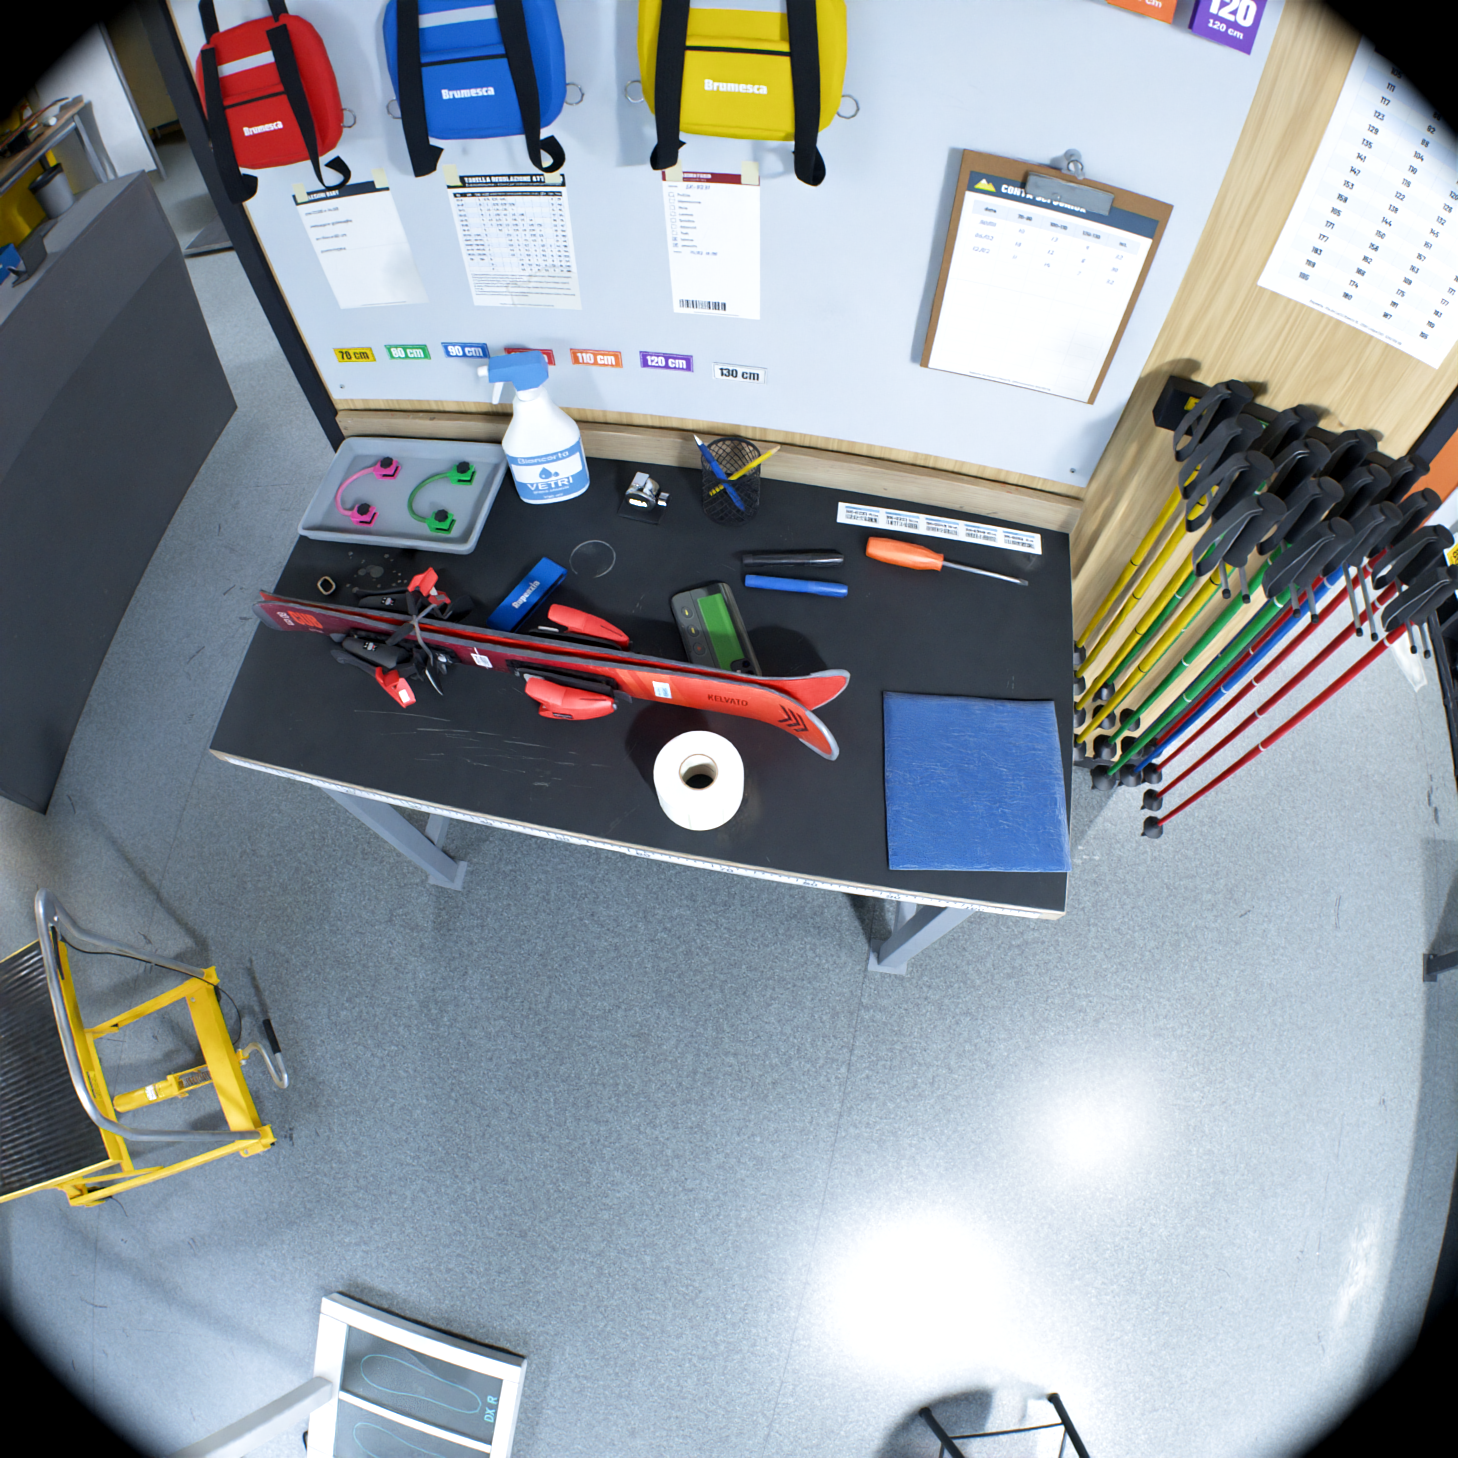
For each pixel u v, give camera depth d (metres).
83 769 1.988
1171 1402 1.274
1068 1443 1.261
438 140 0.727
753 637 1.091
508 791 1.009
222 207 0.817
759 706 0.995
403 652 1.021
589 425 1.170
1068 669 1.068
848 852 0.974
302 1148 1.598
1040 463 1.051
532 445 1.065
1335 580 0.823
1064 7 0.478
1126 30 0.478
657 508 1.172
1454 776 1.917
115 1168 1.523
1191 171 0.594
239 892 1.851
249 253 0.899
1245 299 0.731
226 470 2.430
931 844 0.971
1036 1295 1.449
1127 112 0.561
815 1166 1.607
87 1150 1.007
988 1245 1.512
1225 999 1.710
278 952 1.793
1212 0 0.396
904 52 0.572
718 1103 1.669
